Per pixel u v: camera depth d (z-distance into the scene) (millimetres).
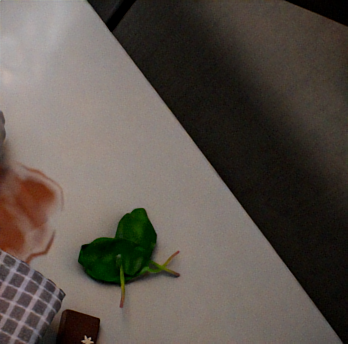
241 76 686
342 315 742
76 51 625
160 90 778
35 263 506
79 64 620
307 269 747
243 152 733
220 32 678
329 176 667
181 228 596
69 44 625
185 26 706
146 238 554
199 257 592
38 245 514
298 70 634
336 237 697
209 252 601
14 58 583
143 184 596
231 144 740
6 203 514
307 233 723
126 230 547
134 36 766
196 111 754
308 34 608
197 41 705
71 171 562
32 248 510
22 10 613
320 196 687
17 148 543
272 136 695
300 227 726
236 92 701
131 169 597
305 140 667
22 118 559
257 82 675
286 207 727
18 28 601
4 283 417
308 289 761
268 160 714
